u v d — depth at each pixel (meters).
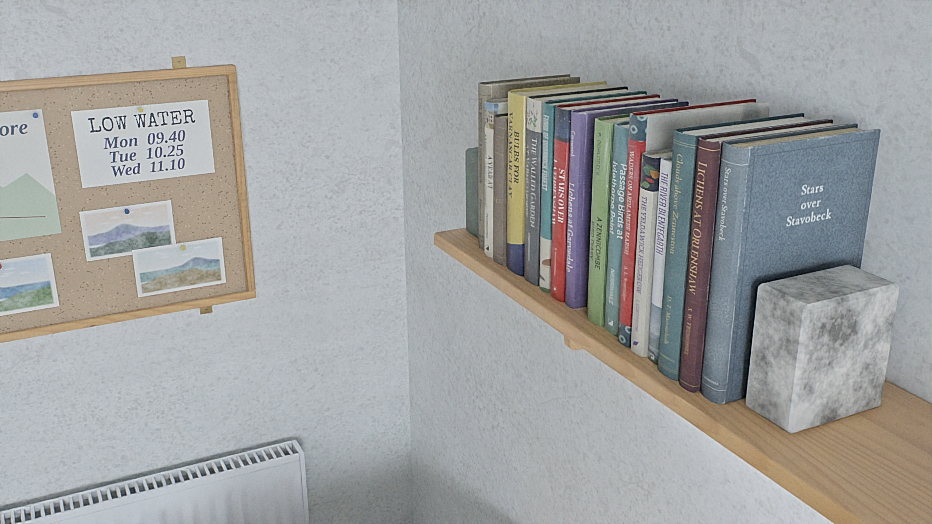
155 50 1.652
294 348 1.949
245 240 1.812
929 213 0.834
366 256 1.959
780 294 0.793
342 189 1.889
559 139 1.031
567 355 1.448
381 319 2.021
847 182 0.843
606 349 0.973
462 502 1.930
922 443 0.795
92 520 1.773
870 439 0.801
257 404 1.951
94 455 1.828
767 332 0.810
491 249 1.224
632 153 0.910
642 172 0.899
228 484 1.878
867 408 0.841
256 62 1.736
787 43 0.950
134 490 1.887
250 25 1.711
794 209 0.824
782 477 0.764
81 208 1.666
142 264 1.742
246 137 1.770
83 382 1.774
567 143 1.023
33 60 1.571
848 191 0.848
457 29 1.608
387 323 2.030
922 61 0.816
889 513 0.703
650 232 0.906
